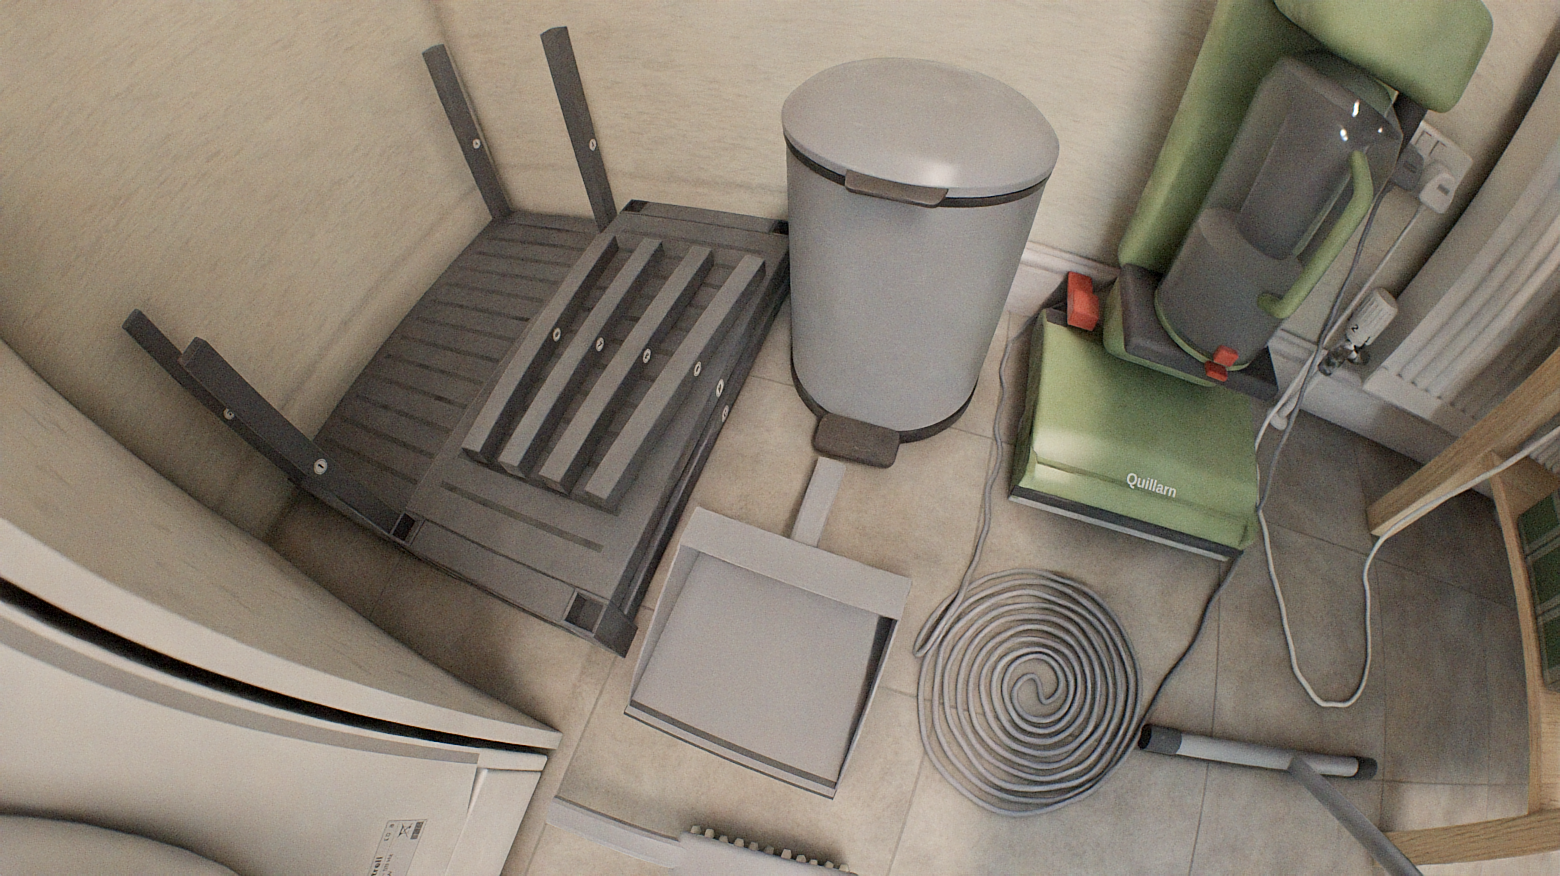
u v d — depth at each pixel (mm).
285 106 465
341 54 506
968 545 609
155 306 389
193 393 436
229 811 154
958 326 513
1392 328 469
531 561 508
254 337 542
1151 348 489
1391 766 402
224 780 154
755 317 677
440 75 637
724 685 538
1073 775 473
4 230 172
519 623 575
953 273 451
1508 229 260
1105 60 463
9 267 191
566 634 569
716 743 508
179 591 163
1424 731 412
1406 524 521
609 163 818
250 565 365
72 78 184
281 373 600
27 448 117
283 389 609
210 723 150
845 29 541
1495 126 238
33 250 215
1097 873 417
